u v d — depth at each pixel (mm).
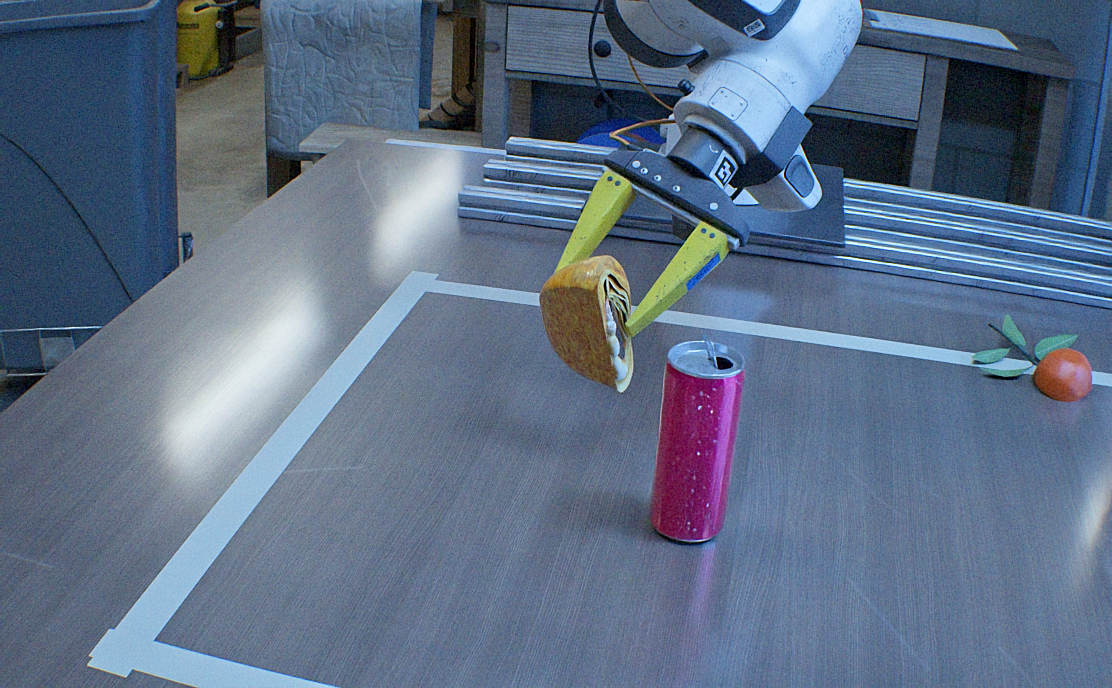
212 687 668
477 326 1129
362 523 832
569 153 1557
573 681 696
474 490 878
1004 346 1150
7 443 893
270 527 820
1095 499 895
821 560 816
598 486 891
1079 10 2304
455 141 2653
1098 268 1347
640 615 756
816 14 901
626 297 874
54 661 672
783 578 796
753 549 826
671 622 750
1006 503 888
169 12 2439
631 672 706
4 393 2544
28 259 2291
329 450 917
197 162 4092
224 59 5277
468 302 1177
